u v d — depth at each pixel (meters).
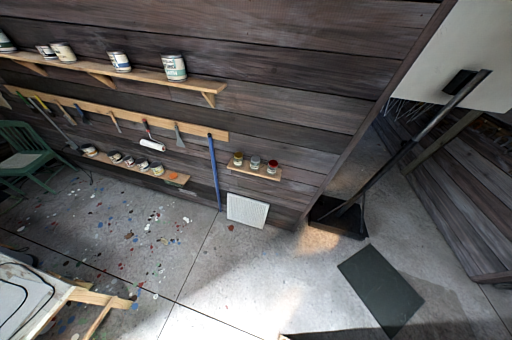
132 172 2.033
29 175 1.827
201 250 1.703
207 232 1.848
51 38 1.003
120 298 1.276
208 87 0.808
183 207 2.066
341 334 1.303
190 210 2.041
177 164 1.603
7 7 0.942
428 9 0.522
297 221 1.713
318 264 1.673
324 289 1.518
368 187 1.481
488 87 0.894
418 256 1.795
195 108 1.064
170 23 0.760
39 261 1.542
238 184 1.541
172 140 1.361
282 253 1.730
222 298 1.424
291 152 1.090
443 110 0.938
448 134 2.208
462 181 1.933
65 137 1.848
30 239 1.679
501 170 1.627
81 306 1.330
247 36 0.709
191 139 1.287
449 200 2.021
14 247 1.615
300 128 0.947
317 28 0.627
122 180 2.319
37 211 1.907
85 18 0.856
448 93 0.912
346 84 0.729
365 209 2.217
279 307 1.403
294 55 0.710
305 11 0.604
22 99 1.583
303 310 1.398
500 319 1.435
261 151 1.163
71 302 1.344
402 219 2.136
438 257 1.801
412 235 1.976
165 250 1.681
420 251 1.838
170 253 1.663
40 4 0.873
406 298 1.498
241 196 1.675
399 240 1.919
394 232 1.991
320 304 1.435
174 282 1.487
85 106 1.349
